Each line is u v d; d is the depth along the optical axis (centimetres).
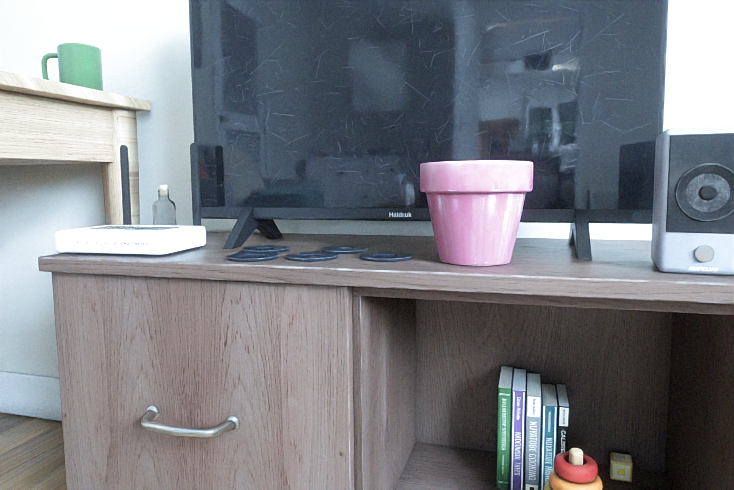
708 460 72.1
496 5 77.9
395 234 107.1
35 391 135.7
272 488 73.7
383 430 81.9
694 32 89.4
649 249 81.0
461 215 65.5
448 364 103.2
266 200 91.1
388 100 83.6
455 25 79.7
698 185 58.4
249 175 91.5
